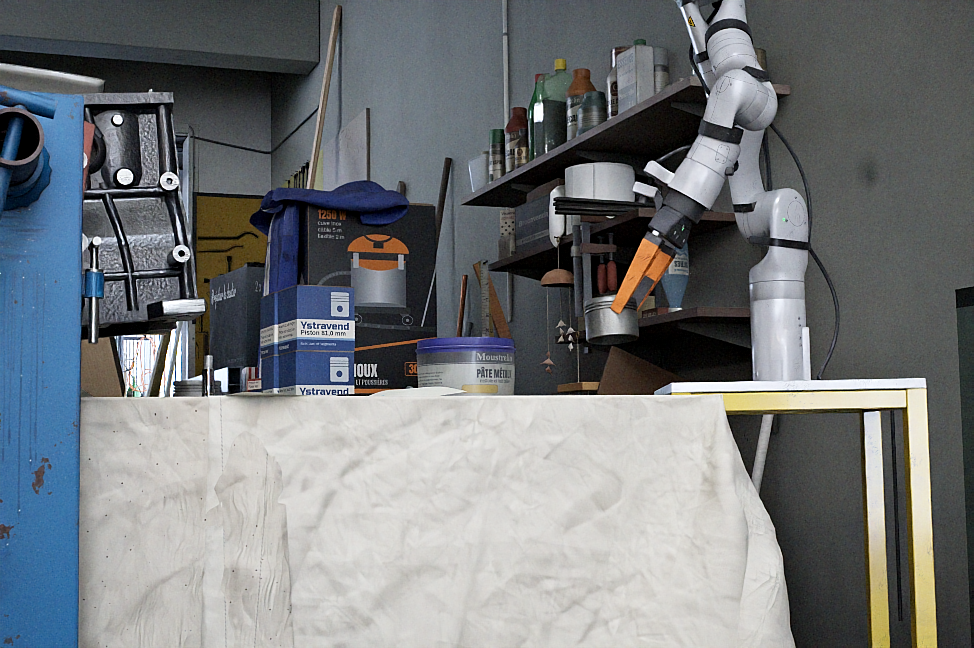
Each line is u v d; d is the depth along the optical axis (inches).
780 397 82.30
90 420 55.21
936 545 110.80
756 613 59.61
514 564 59.49
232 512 56.10
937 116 111.58
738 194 89.57
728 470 61.49
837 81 124.91
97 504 54.85
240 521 56.07
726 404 82.40
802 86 130.31
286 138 354.35
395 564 58.10
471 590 58.80
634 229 143.05
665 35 157.03
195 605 55.45
